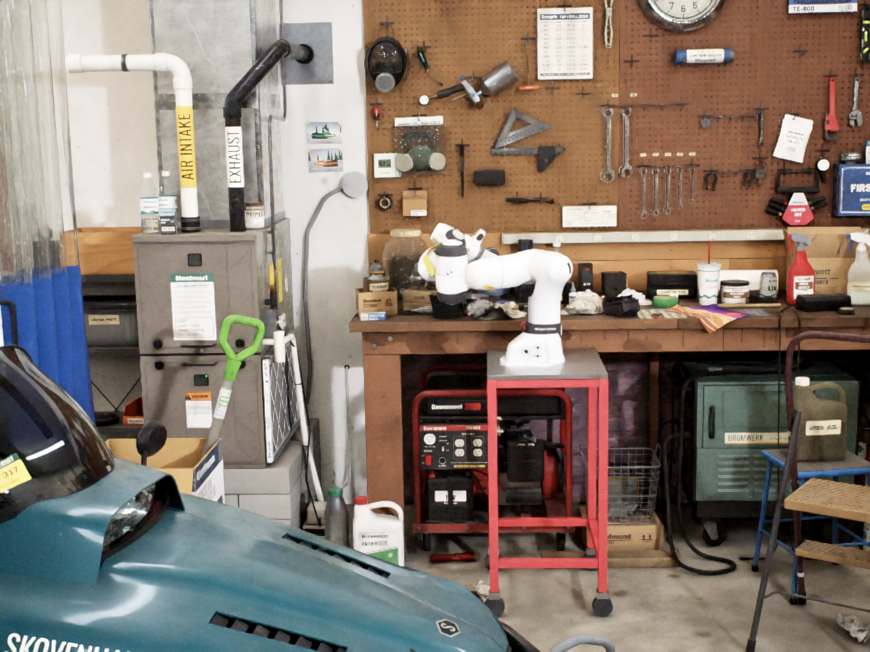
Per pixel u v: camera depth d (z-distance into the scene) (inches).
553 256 159.75
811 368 189.76
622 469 208.05
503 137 198.22
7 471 87.25
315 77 200.07
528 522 178.08
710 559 182.27
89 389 169.88
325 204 203.78
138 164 204.27
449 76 198.13
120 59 174.57
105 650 80.06
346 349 207.86
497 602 162.72
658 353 201.54
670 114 197.33
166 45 181.19
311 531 188.95
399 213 202.40
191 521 97.48
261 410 178.59
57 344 157.36
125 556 89.15
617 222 200.77
